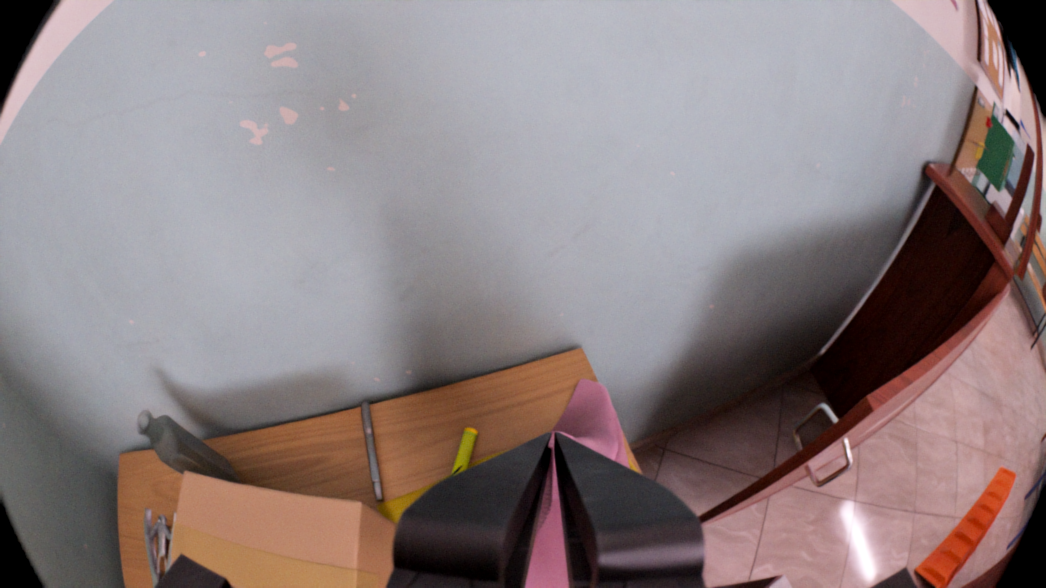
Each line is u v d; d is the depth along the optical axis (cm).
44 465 27.1
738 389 114.7
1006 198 86.1
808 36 30.3
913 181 61.9
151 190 23.2
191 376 39.8
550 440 13.0
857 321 108.2
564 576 38.2
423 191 34.0
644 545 6.0
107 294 26.8
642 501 7.3
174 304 31.9
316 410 53.1
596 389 51.5
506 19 24.9
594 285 51.3
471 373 57.6
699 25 28.2
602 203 41.4
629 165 38.6
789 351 108.0
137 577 29.8
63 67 9.9
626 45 28.7
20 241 15.3
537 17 25.3
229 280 32.9
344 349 45.6
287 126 25.4
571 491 9.3
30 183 13.4
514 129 32.2
